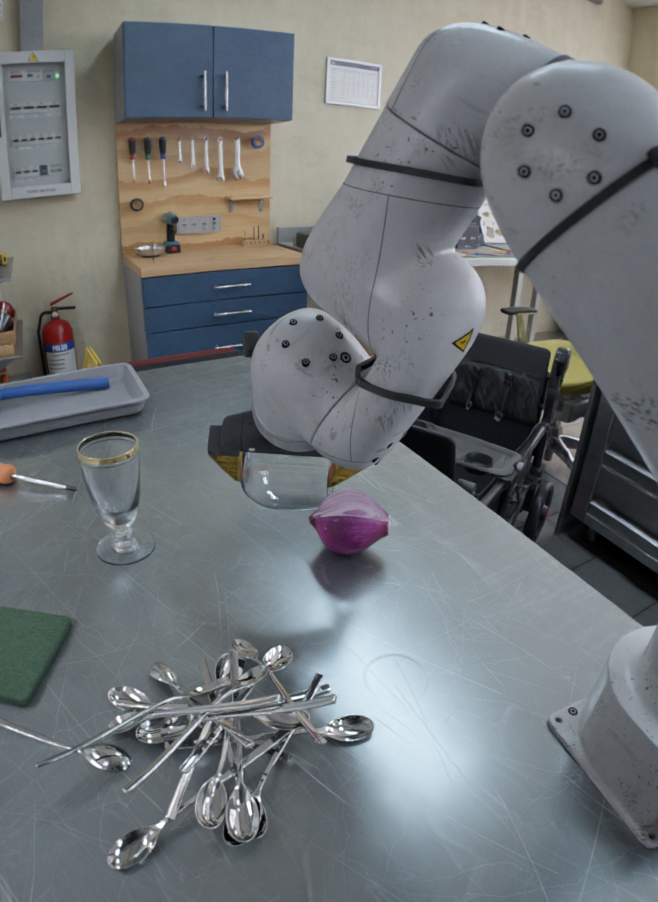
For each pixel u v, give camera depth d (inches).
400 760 14.94
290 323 15.08
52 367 95.79
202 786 13.02
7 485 26.74
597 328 7.03
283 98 88.33
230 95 84.08
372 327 13.02
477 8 106.81
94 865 11.55
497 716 16.30
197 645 18.55
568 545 83.38
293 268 96.16
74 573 21.32
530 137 6.51
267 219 107.63
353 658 18.39
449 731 15.84
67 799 13.05
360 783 14.26
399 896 11.44
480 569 22.72
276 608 20.38
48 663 16.97
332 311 13.76
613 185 6.05
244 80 83.87
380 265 12.32
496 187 7.28
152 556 22.62
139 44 73.62
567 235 6.68
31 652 17.09
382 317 12.69
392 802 13.75
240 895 11.32
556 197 6.52
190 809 13.26
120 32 73.45
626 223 6.15
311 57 97.24
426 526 25.32
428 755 15.09
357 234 12.22
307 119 103.08
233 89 83.81
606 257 6.46
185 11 82.98
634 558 80.50
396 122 10.80
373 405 13.93
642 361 6.76
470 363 78.68
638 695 13.33
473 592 21.46
